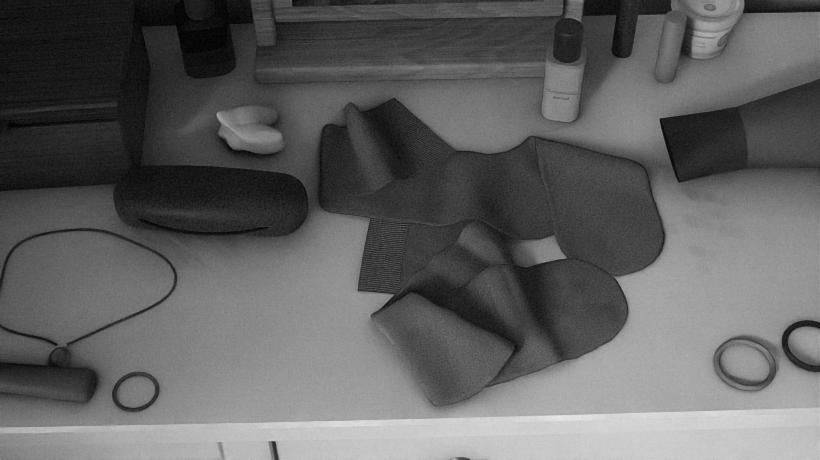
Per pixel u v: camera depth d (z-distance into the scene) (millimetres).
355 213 998
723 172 1029
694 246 976
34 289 955
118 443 887
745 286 949
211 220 958
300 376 899
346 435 884
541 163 1027
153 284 957
